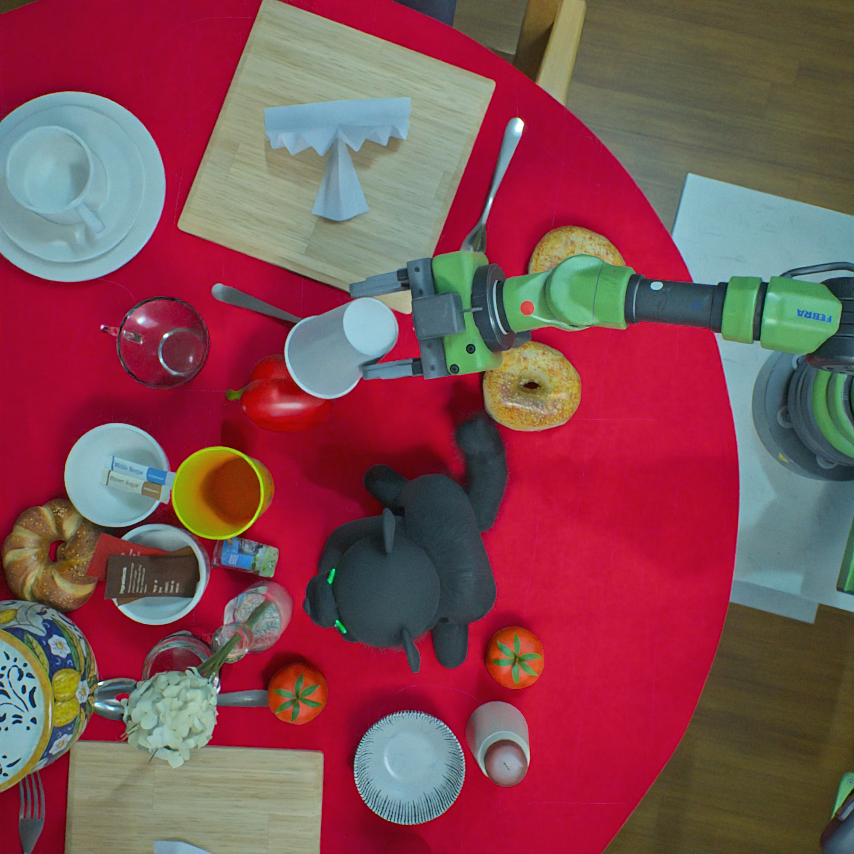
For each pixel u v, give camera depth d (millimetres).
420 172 1006
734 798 1745
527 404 978
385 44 1012
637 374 1011
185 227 1008
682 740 1749
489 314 776
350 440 1010
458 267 789
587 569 1005
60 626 923
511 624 1004
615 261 982
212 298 1015
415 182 1006
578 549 1006
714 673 1752
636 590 1004
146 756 988
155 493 953
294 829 986
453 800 955
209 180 1006
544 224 1016
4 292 1015
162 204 1001
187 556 986
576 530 1006
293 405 941
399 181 1006
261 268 1015
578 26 1159
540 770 999
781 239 1202
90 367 1013
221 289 1014
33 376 1013
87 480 988
